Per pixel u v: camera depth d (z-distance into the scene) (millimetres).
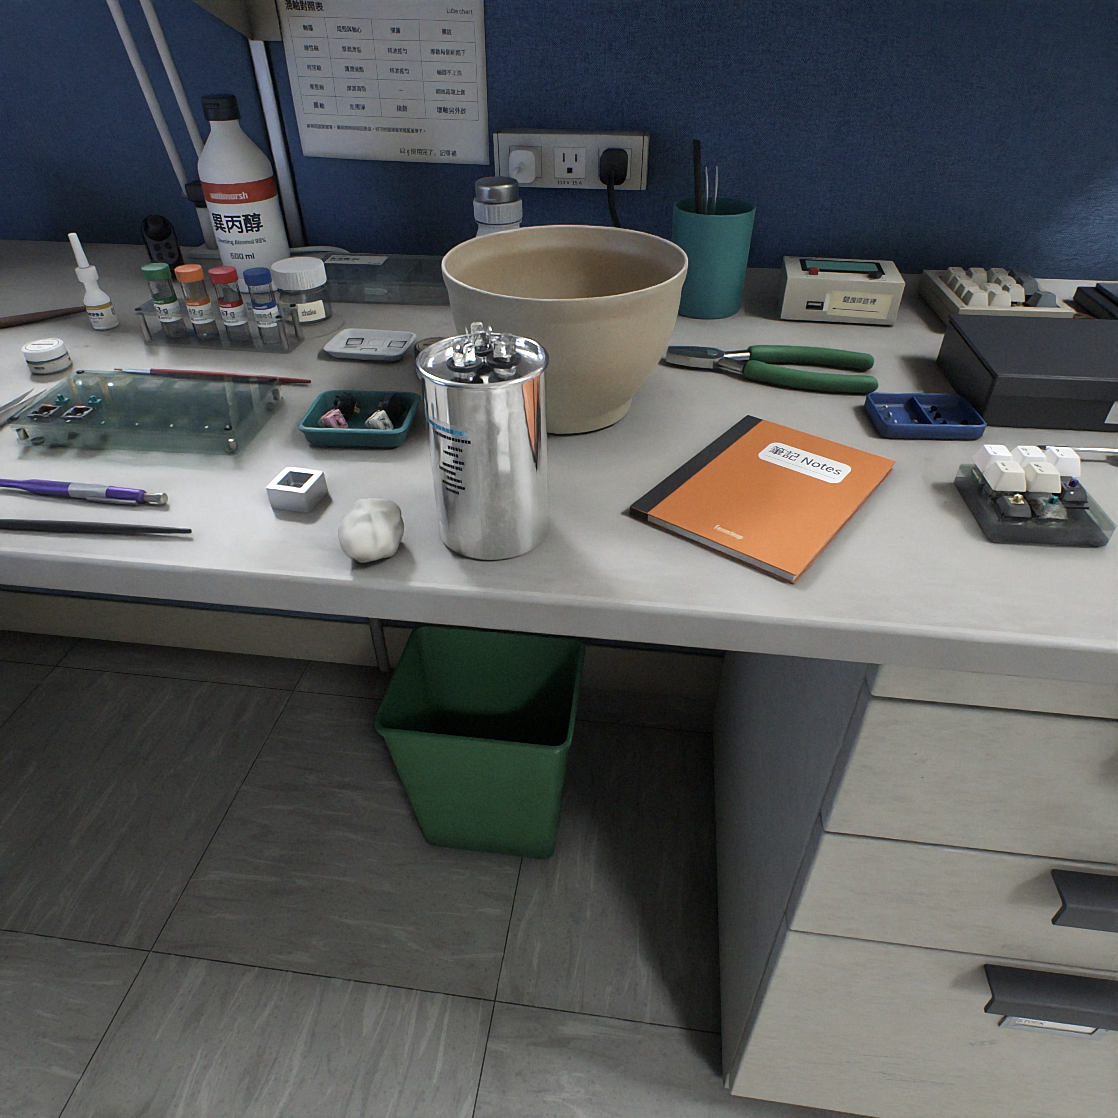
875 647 385
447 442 383
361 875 1064
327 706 1308
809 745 568
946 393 585
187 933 1001
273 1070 877
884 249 828
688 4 723
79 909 1027
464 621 412
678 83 762
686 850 1093
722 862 999
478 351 386
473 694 1112
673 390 591
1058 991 570
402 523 425
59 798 1165
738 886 850
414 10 752
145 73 756
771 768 711
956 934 567
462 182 845
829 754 509
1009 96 732
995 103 737
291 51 788
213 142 698
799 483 472
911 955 593
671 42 742
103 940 995
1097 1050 644
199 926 1009
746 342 665
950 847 509
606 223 851
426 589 404
